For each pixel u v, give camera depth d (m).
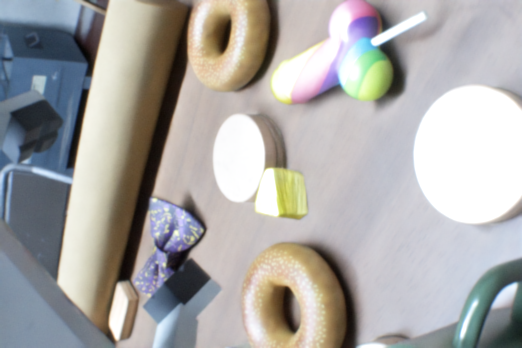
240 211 0.464
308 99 0.369
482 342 0.208
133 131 0.547
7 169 1.248
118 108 0.528
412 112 0.314
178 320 0.144
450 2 0.288
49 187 1.320
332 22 0.320
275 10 0.419
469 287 0.283
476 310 0.192
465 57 0.282
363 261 0.349
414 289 0.314
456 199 0.266
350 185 0.357
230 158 0.437
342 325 0.345
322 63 0.331
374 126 0.339
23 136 0.155
